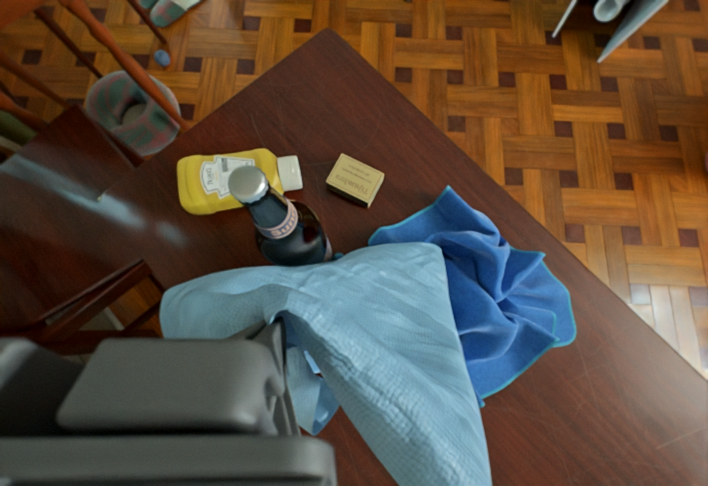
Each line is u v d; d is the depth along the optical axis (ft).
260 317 0.496
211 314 0.521
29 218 2.275
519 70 4.389
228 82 4.239
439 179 1.393
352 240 1.327
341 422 1.182
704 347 3.662
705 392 1.232
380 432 0.414
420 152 1.418
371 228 1.340
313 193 1.366
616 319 1.283
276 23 4.454
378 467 1.153
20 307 2.145
